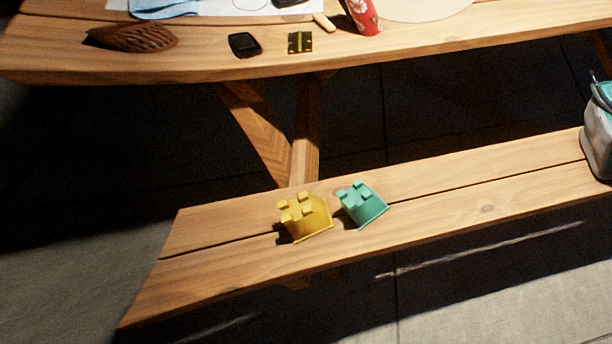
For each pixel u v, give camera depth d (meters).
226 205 1.062
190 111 1.752
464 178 1.135
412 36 1.020
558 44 2.120
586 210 1.575
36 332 1.345
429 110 1.822
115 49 0.928
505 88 1.923
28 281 1.414
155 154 1.636
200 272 0.975
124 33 0.904
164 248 1.006
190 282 0.964
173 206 1.523
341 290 1.367
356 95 1.849
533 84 1.948
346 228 1.037
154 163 1.615
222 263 0.984
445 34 1.031
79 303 1.373
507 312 1.349
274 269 0.976
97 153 1.634
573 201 1.121
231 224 1.035
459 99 1.868
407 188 1.109
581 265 1.451
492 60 2.027
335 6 1.067
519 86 1.935
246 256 0.992
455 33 1.035
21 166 1.604
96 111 1.731
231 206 1.061
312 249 1.004
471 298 1.369
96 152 1.636
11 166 1.604
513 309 1.356
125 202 1.533
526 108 1.859
